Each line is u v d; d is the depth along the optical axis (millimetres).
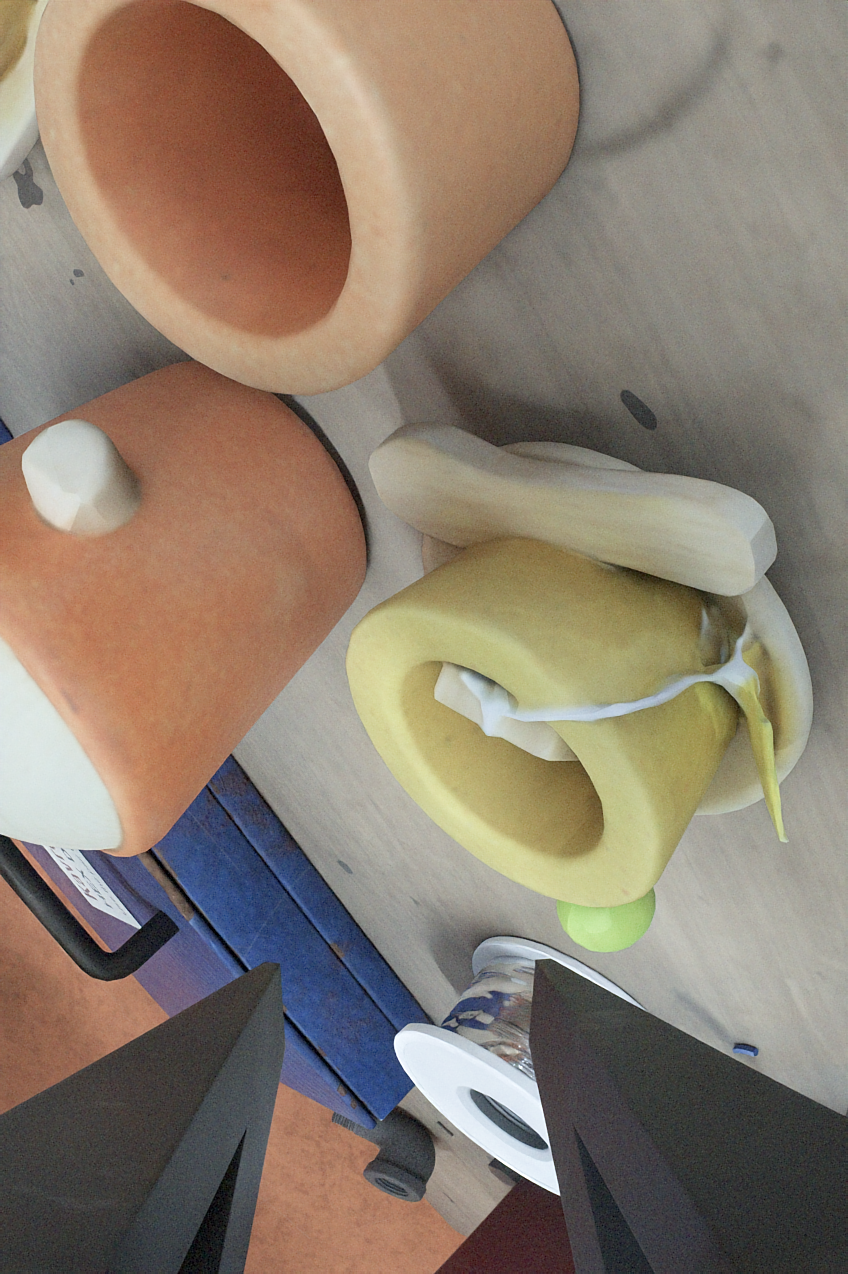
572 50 117
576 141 129
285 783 324
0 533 168
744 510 132
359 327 114
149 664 173
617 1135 80
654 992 255
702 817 200
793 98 106
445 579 153
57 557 169
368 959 360
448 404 177
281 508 193
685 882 217
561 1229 340
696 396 143
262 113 135
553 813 172
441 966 335
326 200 138
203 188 134
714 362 137
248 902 338
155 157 130
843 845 177
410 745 174
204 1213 78
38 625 164
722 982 231
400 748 175
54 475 165
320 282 129
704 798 177
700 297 132
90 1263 57
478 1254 346
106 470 165
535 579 148
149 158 130
